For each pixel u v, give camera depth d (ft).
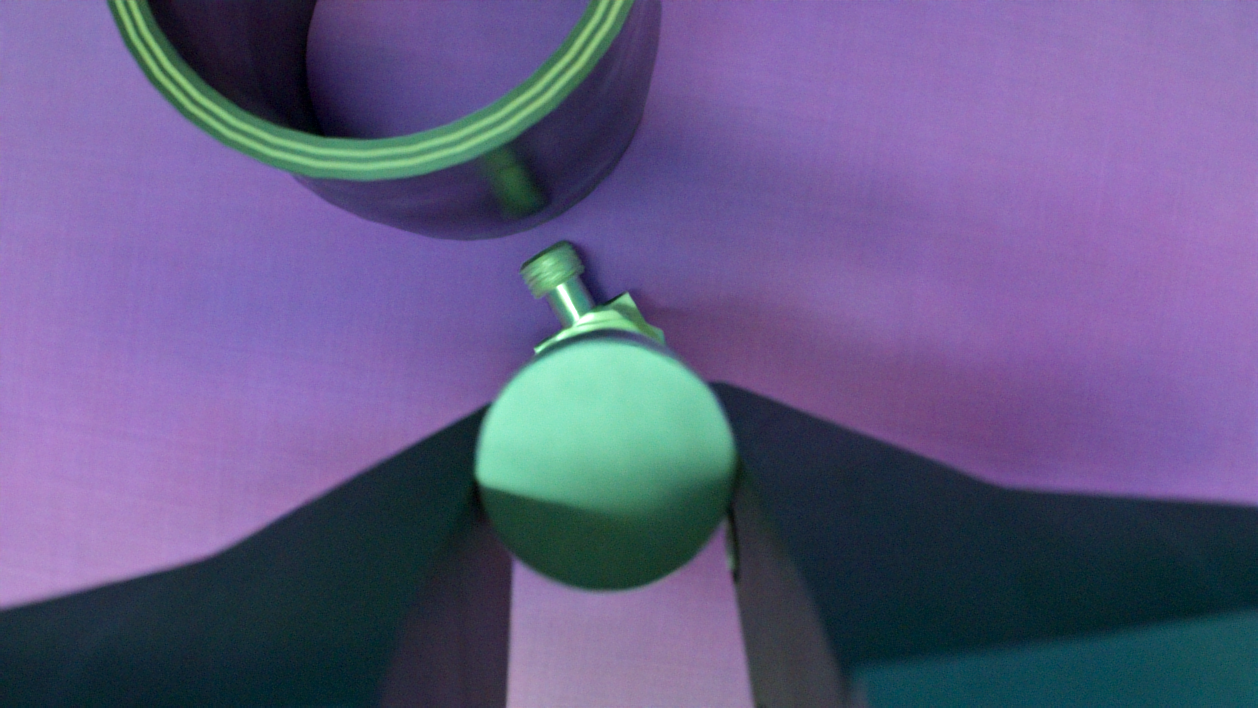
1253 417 0.616
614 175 0.585
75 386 0.584
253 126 0.332
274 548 0.187
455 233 0.510
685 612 0.613
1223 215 0.601
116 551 0.596
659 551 0.229
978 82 0.587
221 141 0.332
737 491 0.241
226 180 0.576
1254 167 0.599
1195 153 0.597
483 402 0.595
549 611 0.610
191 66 0.336
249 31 0.472
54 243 0.575
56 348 0.581
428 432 0.596
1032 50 0.586
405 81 0.574
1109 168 0.595
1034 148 0.592
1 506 0.590
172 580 0.172
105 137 0.570
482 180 0.393
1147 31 0.588
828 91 0.585
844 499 0.189
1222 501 0.165
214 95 0.330
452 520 0.198
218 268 0.581
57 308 0.579
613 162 0.554
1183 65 0.591
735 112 0.584
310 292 0.585
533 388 0.224
